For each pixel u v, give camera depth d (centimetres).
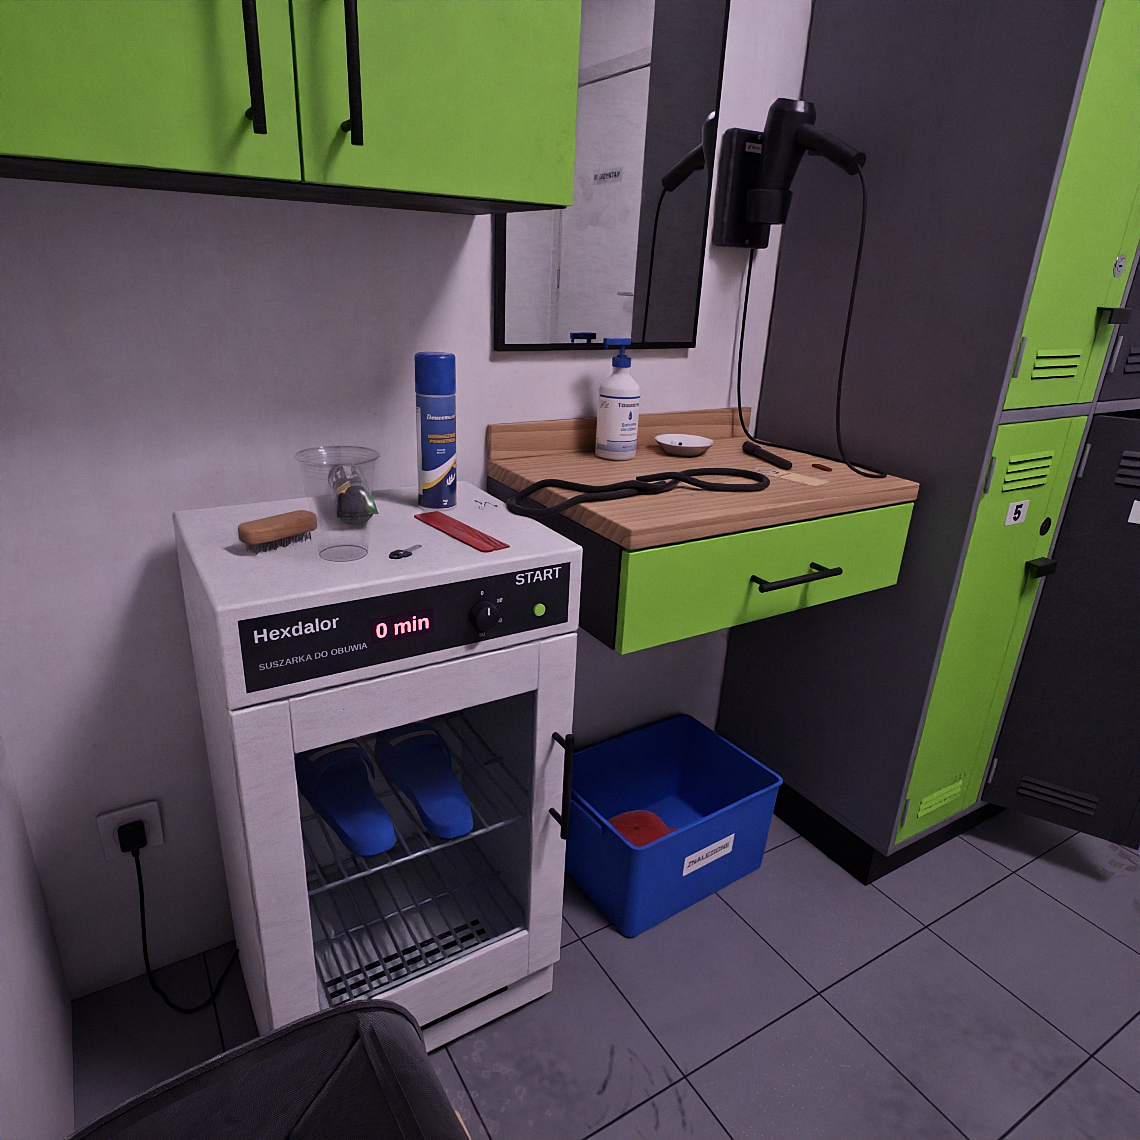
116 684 113.4
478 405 128.5
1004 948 144.2
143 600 111.4
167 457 106.8
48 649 107.1
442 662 93.8
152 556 110.0
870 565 129.8
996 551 133.8
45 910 117.4
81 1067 116.1
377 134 81.3
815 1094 116.8
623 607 104.1
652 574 104.3
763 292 152.3
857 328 138.2
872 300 134.7
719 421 155.5
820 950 142.0
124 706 115.0
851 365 140.4
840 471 134.6
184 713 120.1
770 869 160.9
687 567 107.3
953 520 128.3
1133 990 136.6
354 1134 46.9
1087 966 141.1
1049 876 162.4
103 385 100.0
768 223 140.5
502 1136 109.3
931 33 118.8
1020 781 160.5
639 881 137.1
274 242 104.8
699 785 174.5
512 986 123.4
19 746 109.3
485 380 127.7
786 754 170.4
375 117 80.6
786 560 118.0
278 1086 48.8
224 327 105.1
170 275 99.8
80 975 125.7
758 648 172.7
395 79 80.4
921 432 130.7
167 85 70.8
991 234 115.9
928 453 130.2
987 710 152.8
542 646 100.4
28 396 96.3
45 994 105.0
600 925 145.3
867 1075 120.0
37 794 112.8
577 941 141.7
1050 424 129.0
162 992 127.7
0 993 80.3
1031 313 115.6
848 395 142.0
